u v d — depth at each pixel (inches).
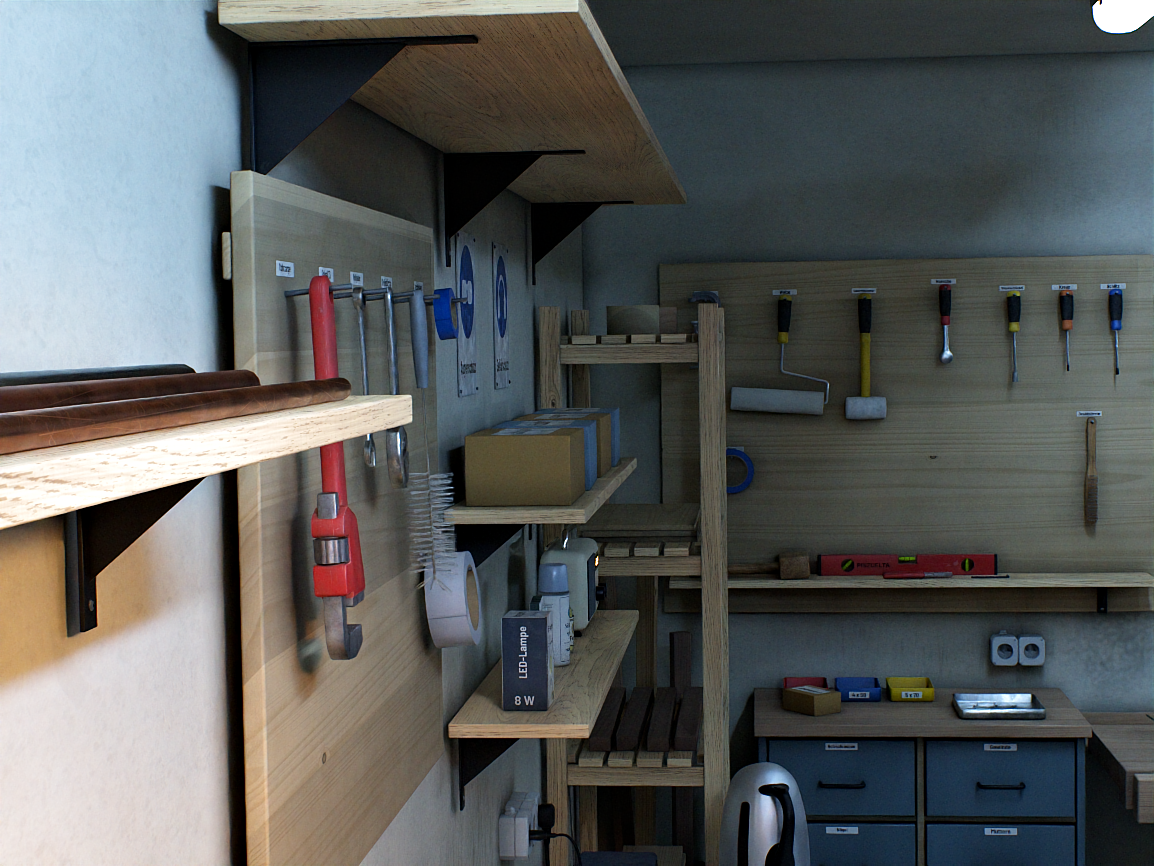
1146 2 140.43
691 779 152.30
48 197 48.22
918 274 190.11
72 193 49.91
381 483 82.22
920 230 191.42
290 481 66.31
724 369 176.03
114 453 28.20
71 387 34.62
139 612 54.90
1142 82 188.60
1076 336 188.90
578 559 133.80
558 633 122.45
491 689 115.05
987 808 175.93
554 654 122.46
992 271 189.39
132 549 54.36
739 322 192.07
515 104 84.31
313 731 69.26
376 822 80.30
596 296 194.92
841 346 191.20
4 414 26.94
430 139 98.56
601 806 197.49
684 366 192.83
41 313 47.66
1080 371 189.03
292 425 38.96
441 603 90.02
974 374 190.06
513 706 108.35
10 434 26.64
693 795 196.50
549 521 103.92
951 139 190.68
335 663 72.96
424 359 83.50
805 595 192.78
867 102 191.30
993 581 185.79
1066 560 190.08
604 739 155.10
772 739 177.90
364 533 78.57
